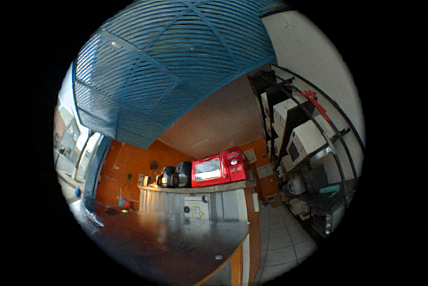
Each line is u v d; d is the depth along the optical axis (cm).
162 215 42.2
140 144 233.9
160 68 82.4
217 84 121.5
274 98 93.4
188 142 443.4
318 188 40.5
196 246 12.8
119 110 111.9
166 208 68.1
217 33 53.8
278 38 35.2
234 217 36.4
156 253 6.2
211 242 15.1
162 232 18.5
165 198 74.5
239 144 491.4
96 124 108.0
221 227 27.4
